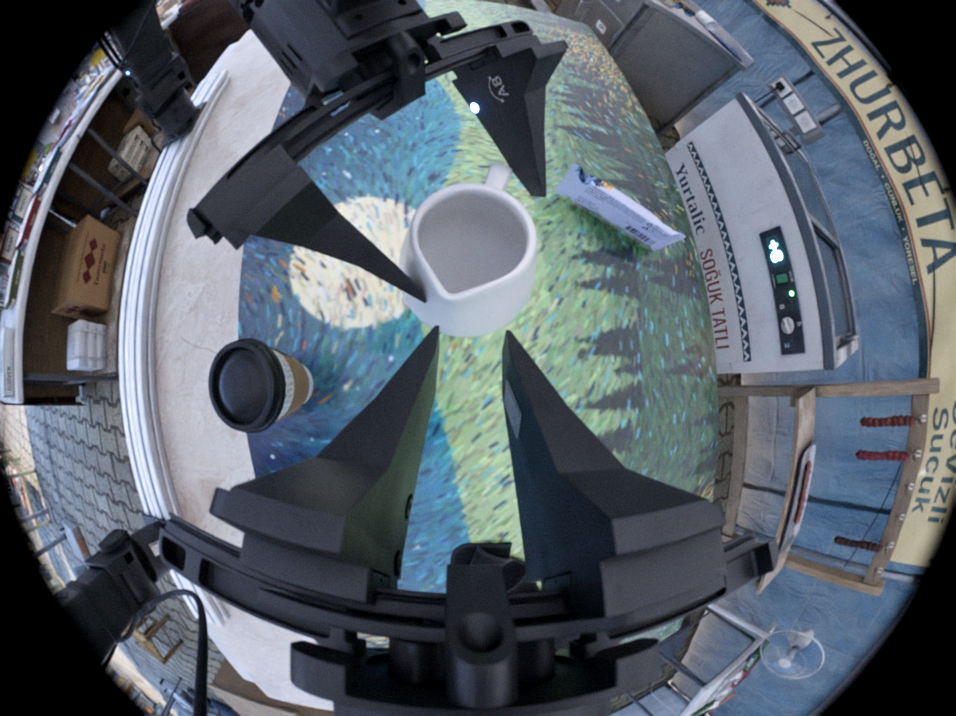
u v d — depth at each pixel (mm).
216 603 192
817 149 525
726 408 1329
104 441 599
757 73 612
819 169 571
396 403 74
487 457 300
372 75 74
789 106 457
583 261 338
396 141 302
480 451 299
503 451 304
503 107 116
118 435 647
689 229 390
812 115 372
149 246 196
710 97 1025
